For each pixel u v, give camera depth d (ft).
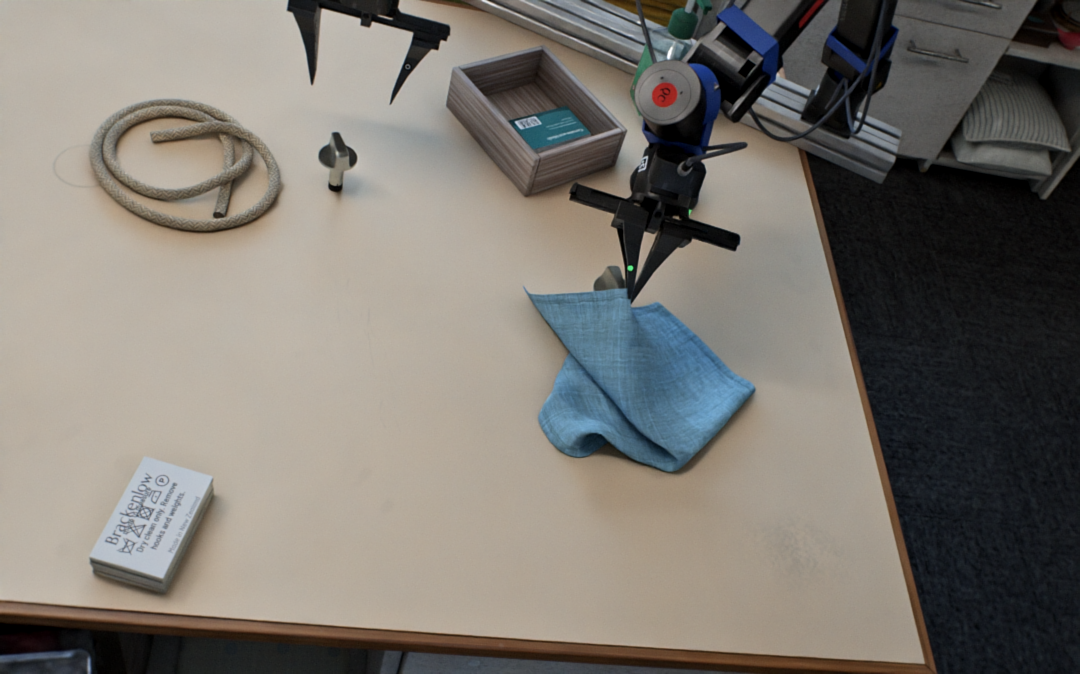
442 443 3.276
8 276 3.285
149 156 3.745
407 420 3.299
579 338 3.521
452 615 2.928
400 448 3.229
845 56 4.225
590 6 4.769
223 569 2.856
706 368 3.721
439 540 3.064
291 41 4.332
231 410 3.173
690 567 3.204
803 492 3.484
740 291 4.017
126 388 3.135
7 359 3.101
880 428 7.749
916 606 3.305
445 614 2.925
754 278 4.081
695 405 3.593
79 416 3.041
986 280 9.131
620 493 3.314
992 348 8.593
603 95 4.591
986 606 6.967
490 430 3.349
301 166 3.890
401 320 3.544
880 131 4.716
